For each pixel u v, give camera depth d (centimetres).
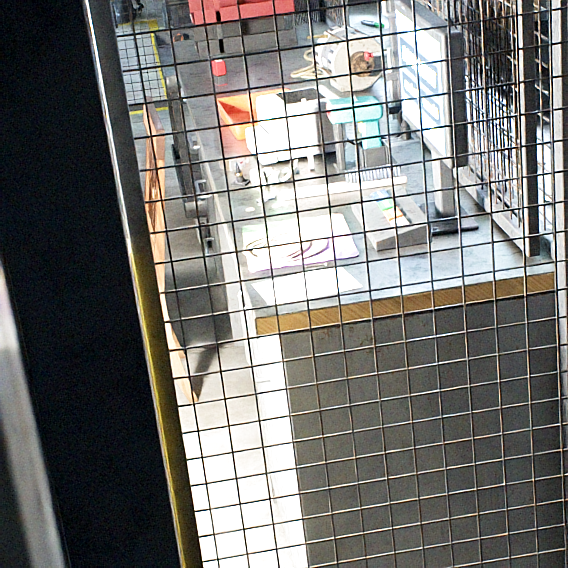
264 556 324.9
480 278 234.8
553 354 240.9
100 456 154.6
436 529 252.3
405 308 233.1
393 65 336.4
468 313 235.2
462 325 236.0
